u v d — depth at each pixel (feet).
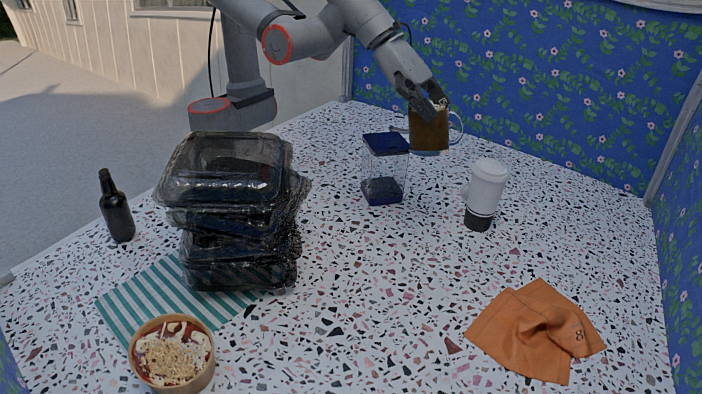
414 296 2.414
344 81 5.200
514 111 4.113
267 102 3.509
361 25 2.215
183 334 1.862
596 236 2.962
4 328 1.858
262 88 3.406
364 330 2.178
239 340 2.061
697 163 2.447
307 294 2.397
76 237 2.658
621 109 3.329
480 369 1.941
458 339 2.126
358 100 5.330
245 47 3.160
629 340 2.012
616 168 3.619
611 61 3.188
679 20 2.648
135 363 1.676
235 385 1.810
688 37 2.661
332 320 2.232
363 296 2.404
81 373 1.697
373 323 2.224
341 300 2.369
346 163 3.834
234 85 3.297
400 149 2.969
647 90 3.067
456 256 2.746
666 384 1.733
